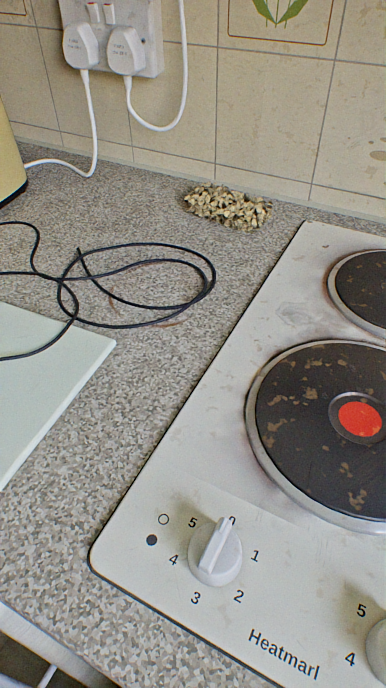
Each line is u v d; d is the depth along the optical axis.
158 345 0.464
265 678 0.268
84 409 0.410
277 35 0.530
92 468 0.369
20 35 0.695
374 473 0.345
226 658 0.277
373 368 0.418
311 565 0.308
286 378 0.412
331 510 0.329
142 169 0.744
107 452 0.379
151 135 0.701
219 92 0.607
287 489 0.342
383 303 0.480
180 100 0.641
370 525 0.321
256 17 0.528
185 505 0.339
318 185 0.627
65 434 0.392
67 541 0.329
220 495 0.344
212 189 0.642
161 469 0.360
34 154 0.795
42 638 0.437
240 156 0.653
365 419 0.381
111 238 0.604
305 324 0.472
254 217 0.596
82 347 0.452
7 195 0.655
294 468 0.349
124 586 0.302
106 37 0.598
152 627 0.290
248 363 0.436
